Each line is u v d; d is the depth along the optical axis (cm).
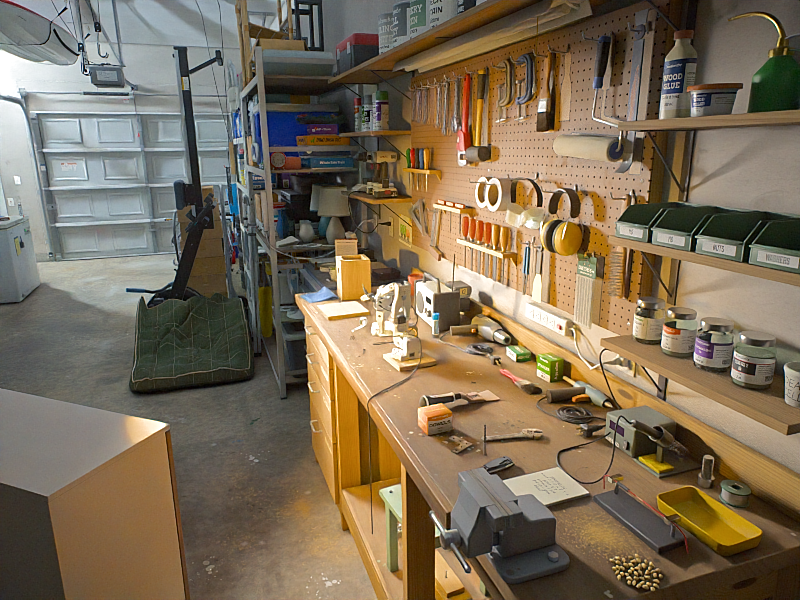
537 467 128.9
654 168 136.8
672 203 133.1
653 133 134.2
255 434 334.4
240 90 445.0
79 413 184.2
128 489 163.8
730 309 124.5
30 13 548.8
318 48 407.5
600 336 166.6
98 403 379.2
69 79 816.7
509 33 168.5
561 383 173.5
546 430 145.3
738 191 120.0
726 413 128.2
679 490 115.5
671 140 135.3
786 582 109.4
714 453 126.6
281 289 406.6
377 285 300.0
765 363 106.3
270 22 698.6
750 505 115.0
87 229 867.3
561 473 125.2
